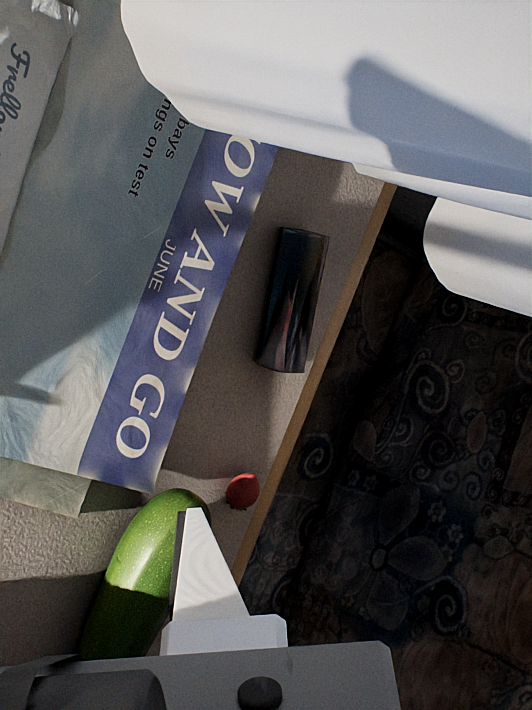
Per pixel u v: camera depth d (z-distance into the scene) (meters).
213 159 0.703
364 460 1.237
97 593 0.738
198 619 0.183
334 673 0.159
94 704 0.132
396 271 1.258
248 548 0.825
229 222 0.724
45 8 0.597
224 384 0.767
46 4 0.597
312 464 1.241
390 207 1.193
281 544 1.238
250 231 0.749
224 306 0.750
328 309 0.817
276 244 0.767
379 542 1.194
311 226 0.785
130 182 0.666
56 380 0.665
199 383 0.752
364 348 1.251
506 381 1.146
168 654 0.176
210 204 0.710
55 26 0.603
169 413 0.727
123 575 0.707
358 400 1.266
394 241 1.249
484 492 1.129
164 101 0.668
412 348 1.237
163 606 0.712
